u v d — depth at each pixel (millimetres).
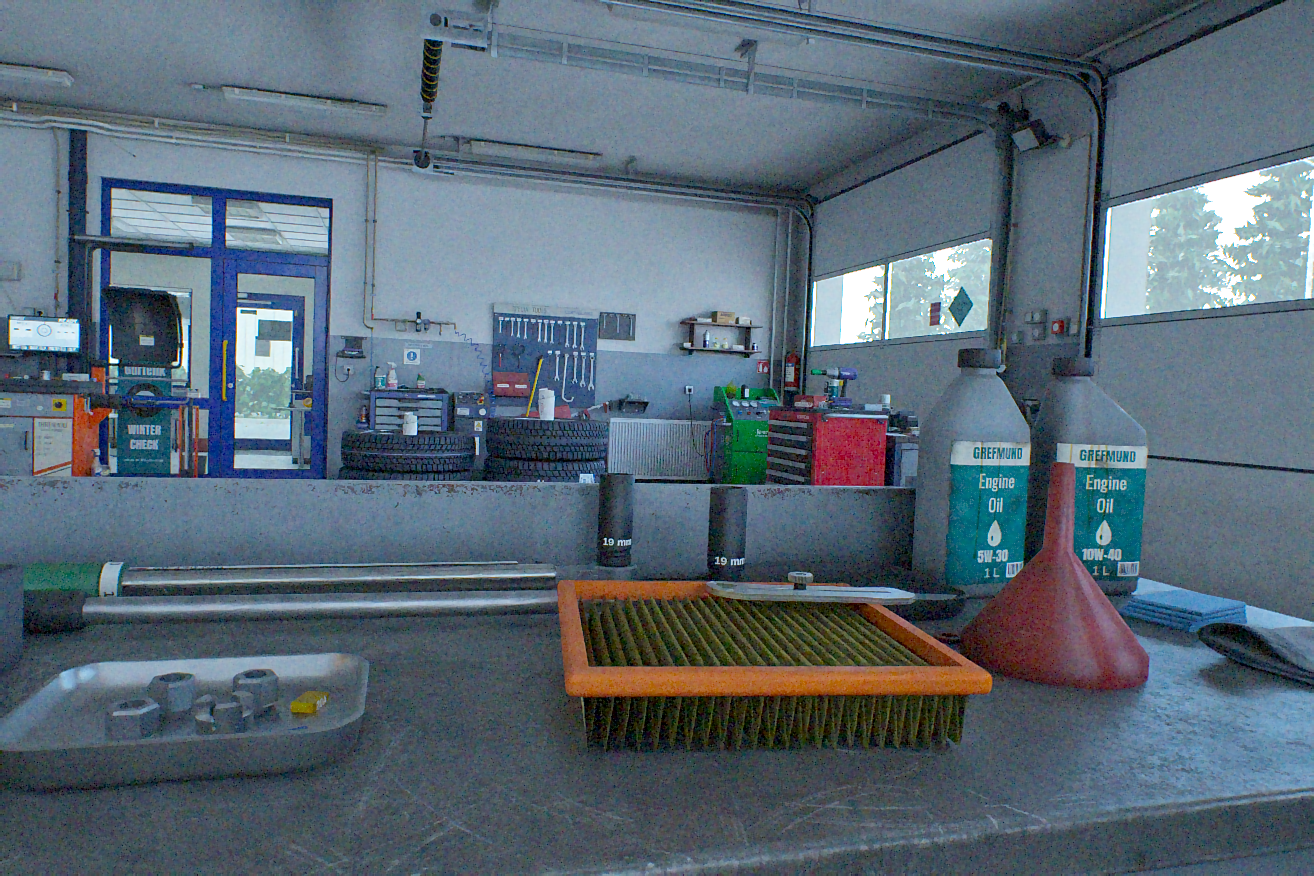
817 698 451
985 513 801
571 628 490
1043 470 852
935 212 7244
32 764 354
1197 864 428
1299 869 447
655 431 9434
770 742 435
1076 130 5823
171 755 368
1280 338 4370
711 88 6706
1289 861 445
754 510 853
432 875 313
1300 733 491
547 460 4844
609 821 357
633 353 9447
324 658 492
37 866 308
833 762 425
